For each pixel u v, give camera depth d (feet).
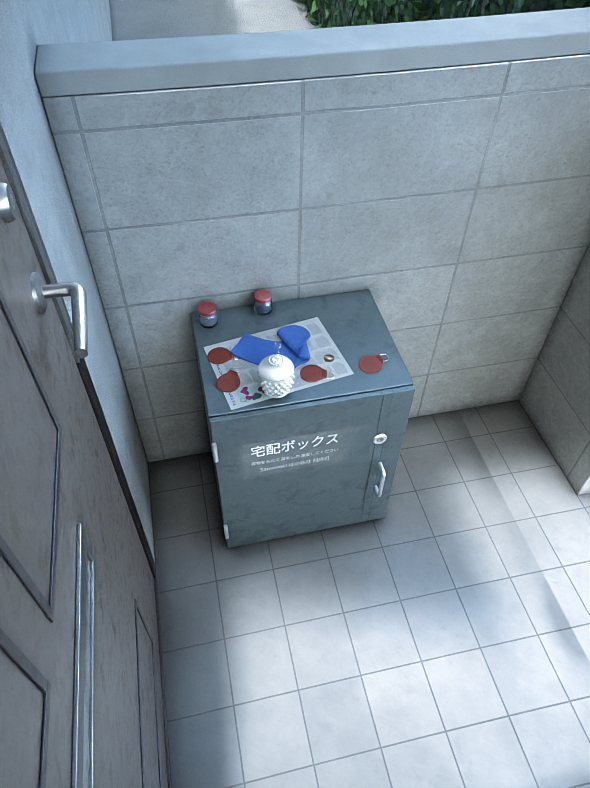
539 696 5.013
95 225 4.323
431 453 6.584
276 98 3.949
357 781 4.605
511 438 6.735
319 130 4.168
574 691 5.044
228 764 4.664
